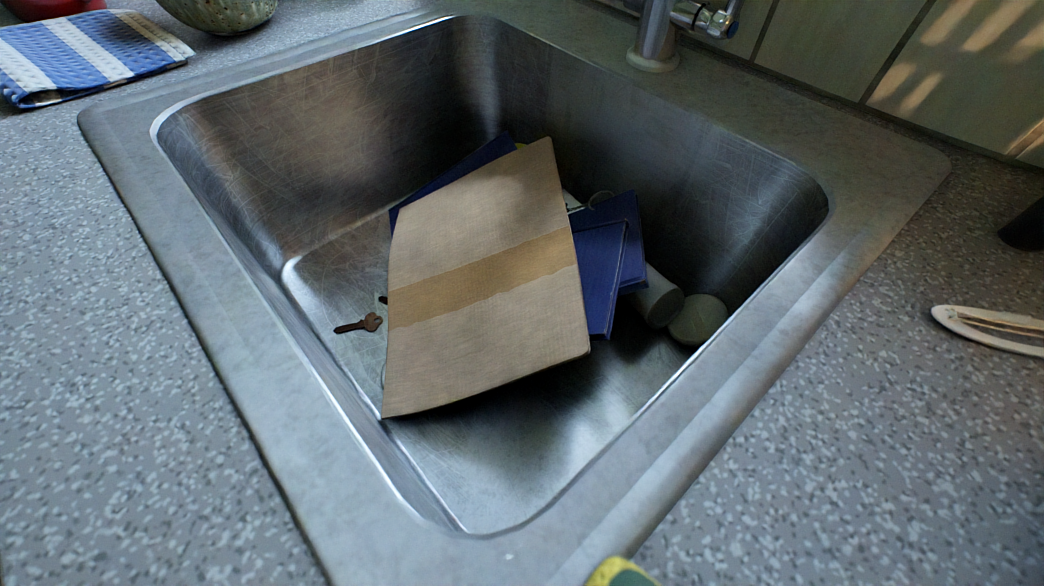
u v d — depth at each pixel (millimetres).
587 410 437
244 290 268
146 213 306
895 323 262
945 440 220
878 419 226
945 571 187
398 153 578
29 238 295
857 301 271
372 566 182
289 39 480
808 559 188
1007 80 334
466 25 535
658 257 520
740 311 264
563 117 522
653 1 400
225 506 198
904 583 184
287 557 186
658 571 184
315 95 468
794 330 253
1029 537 196
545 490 392
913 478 209
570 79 485
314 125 485
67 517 196
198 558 186
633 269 394
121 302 265
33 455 212
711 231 446
